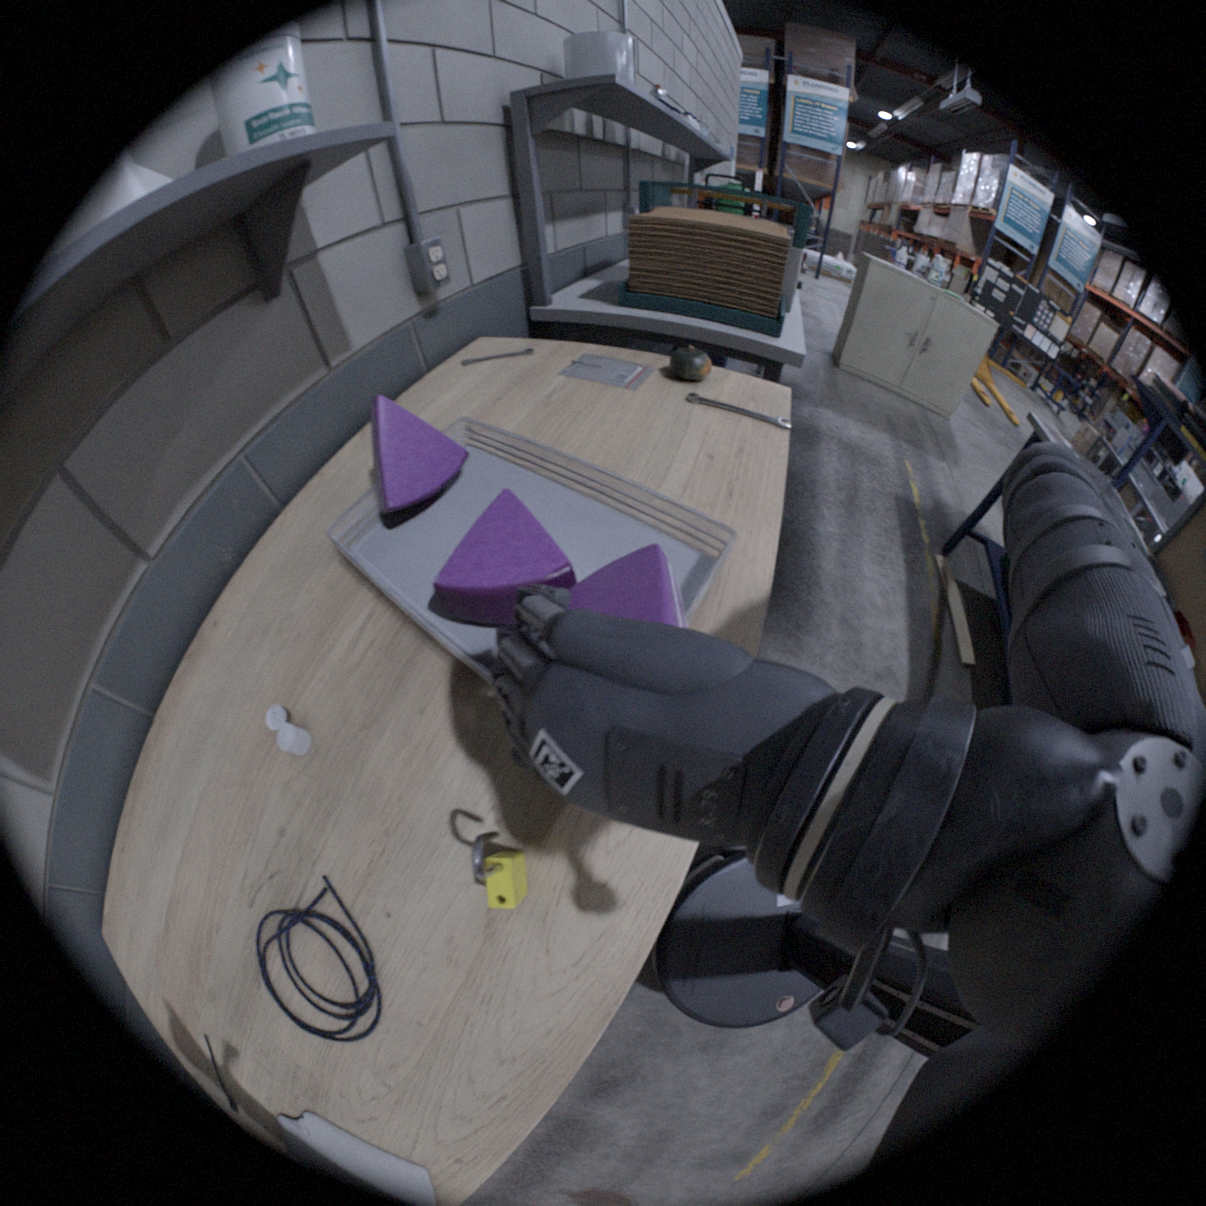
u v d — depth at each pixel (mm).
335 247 338
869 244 5967
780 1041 518
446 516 426
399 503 381
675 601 256
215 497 350
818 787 61
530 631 182
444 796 271
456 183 435
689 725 91
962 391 1936
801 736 73
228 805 242
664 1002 669
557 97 328
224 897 183
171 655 320
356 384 519
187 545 324
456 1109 95
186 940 131
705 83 895
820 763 64
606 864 242
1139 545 374
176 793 235
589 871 240
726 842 89
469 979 185
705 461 464
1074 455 107
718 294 703
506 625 178
